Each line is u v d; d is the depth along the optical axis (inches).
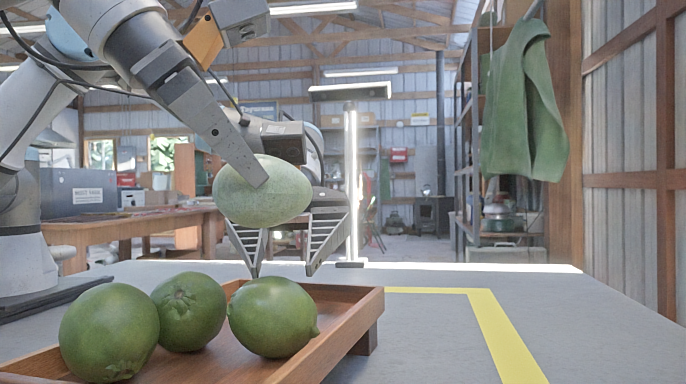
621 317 22.97
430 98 362.97
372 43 369.25
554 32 122.93
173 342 14.00
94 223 72.98
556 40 122.89
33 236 26.70
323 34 310.69
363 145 371.81
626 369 16.67
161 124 398.88
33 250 26.39
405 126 366.33
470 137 351.90
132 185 398.48
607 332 20.73
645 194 92.51
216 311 14.44
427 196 333.44
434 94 360.92
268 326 13.21
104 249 301.08
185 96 11.78
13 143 20.89
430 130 363.35
